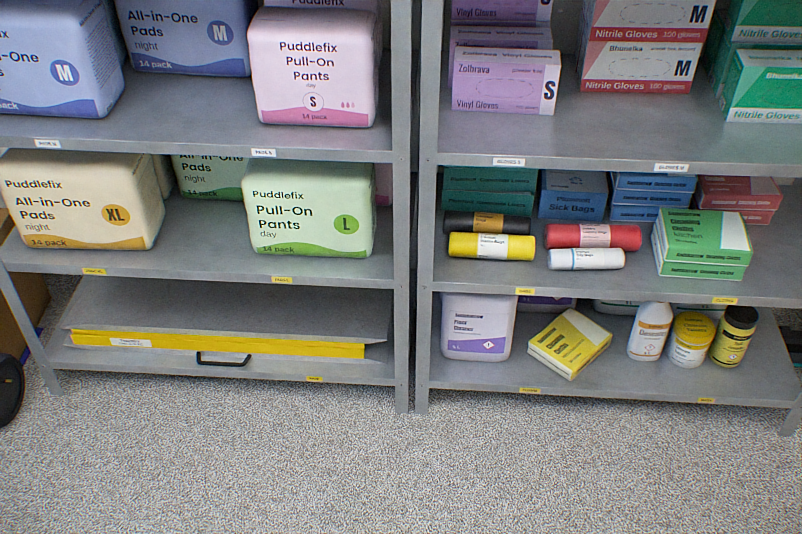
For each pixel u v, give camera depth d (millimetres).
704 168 1581
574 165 1598
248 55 1777
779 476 2040
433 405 2206
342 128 1667
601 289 1825
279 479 2036
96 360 2148
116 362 2142
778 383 2082
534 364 2131
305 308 2187
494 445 2109
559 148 1610
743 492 2006
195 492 2010
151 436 2135
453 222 1924
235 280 1888
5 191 1808
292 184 1759
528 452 2093
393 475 2043
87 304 2208
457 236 1873
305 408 2200
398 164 1622
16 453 2100
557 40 1888
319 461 2075
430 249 1773
